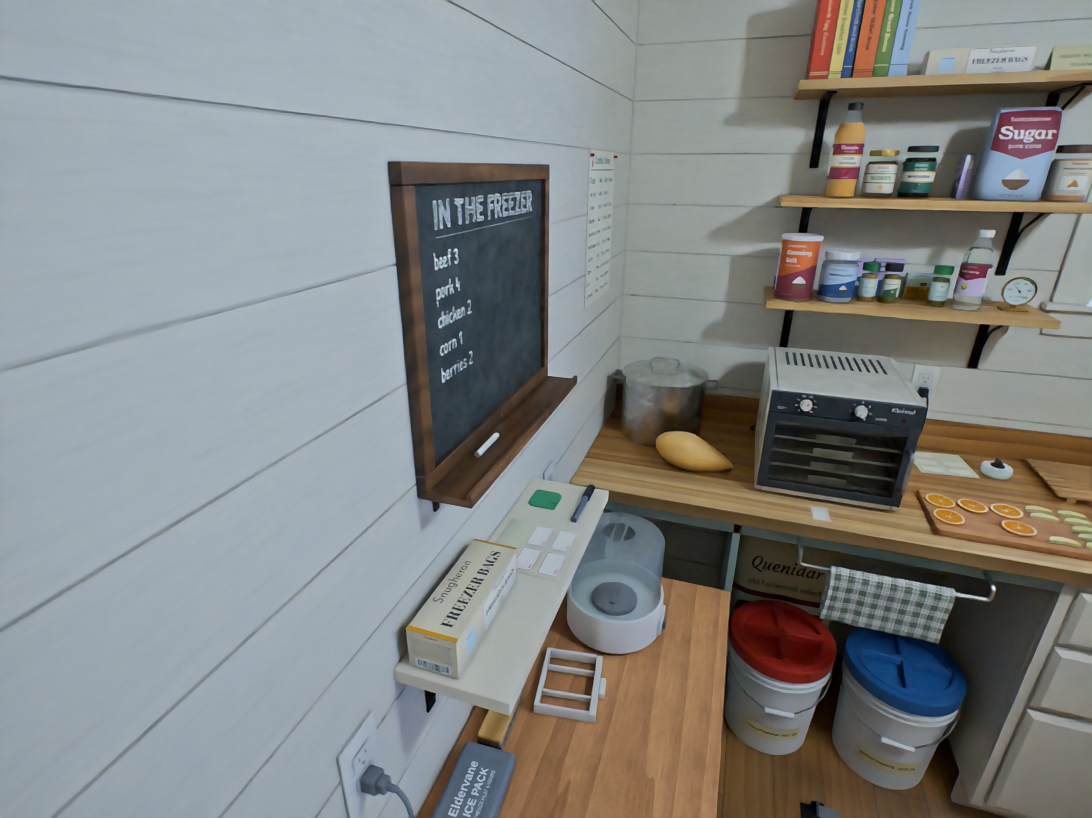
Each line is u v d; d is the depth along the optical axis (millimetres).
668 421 1759
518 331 1046
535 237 1067
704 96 1680
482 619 826
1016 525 1379
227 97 433
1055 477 1600
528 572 975
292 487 554
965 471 1663
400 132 646
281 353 518
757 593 1994
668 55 1672
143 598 421
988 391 1716
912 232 1635
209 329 444
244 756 539
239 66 440
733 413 1972
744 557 1995
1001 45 1335
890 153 1463
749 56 1611
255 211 471
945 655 1718
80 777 393
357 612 687
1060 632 1338
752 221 1757
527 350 1105
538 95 1020
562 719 1081
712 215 1787
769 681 1702
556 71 1090
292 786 612
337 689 668
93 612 387
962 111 1505
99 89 353
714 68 1647
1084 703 1364
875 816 1650
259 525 520
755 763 1796
